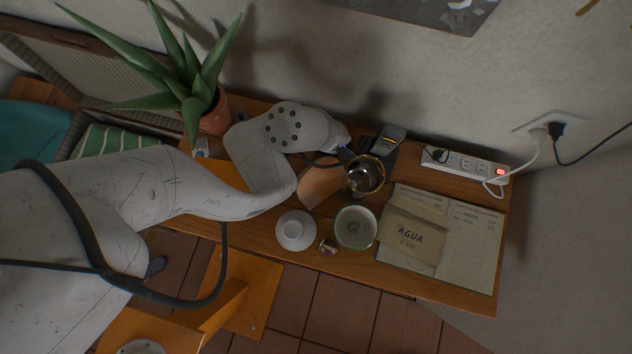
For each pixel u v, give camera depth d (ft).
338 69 1.867
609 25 1.099
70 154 3.436
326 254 2.180
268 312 4.512
